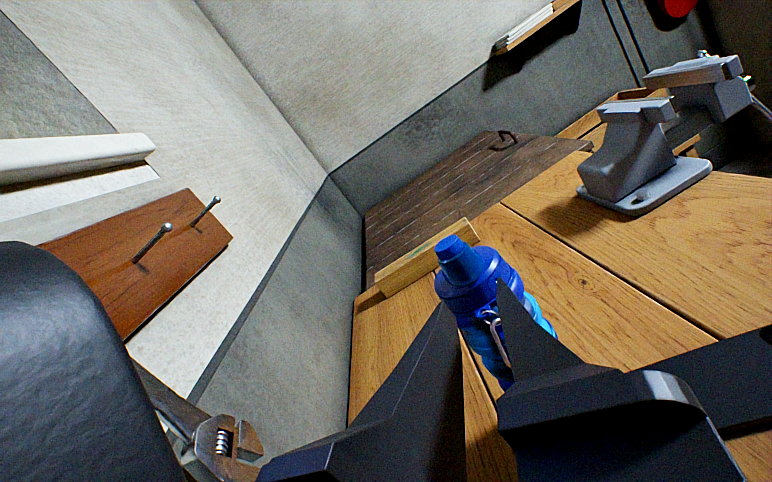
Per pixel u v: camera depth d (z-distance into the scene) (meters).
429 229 1.074
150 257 0.392
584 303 0.468
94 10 0.675
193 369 0.374
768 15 1.471
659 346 0.365
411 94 1.660
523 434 0.062
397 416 0.104
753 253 0.388
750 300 0.351
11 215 0.313
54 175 0.369
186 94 0.807
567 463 0.058
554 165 0.870
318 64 1.596
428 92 1.663
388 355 0.636
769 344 0.305
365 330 0.761
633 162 0.558
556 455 0.060
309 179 1.340
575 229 0.610
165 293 0.380
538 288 0.545
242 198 0.731
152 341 0.352
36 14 0.517
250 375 0.441
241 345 0.460
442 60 1.629
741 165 1.804
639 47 1.677
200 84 0.929
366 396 0.579
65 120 0.500
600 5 1.614
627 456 0.054
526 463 0.062
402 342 0.643
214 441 0.276
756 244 0.394
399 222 1.311
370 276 1.048
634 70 1.705
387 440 0.098
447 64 1.635
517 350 0.096
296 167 1.279
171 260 0.417
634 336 0.389
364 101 1.654
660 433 0.054
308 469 0.083
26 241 0.309
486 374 0.469
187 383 0.358
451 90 1.668
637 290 0.437
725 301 0.363
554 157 0.957
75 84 0.493
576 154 0.847
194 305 0.431
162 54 0.829
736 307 0.353
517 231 0.720
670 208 0.516
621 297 0.441
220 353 0.420
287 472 0.086
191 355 0.383
